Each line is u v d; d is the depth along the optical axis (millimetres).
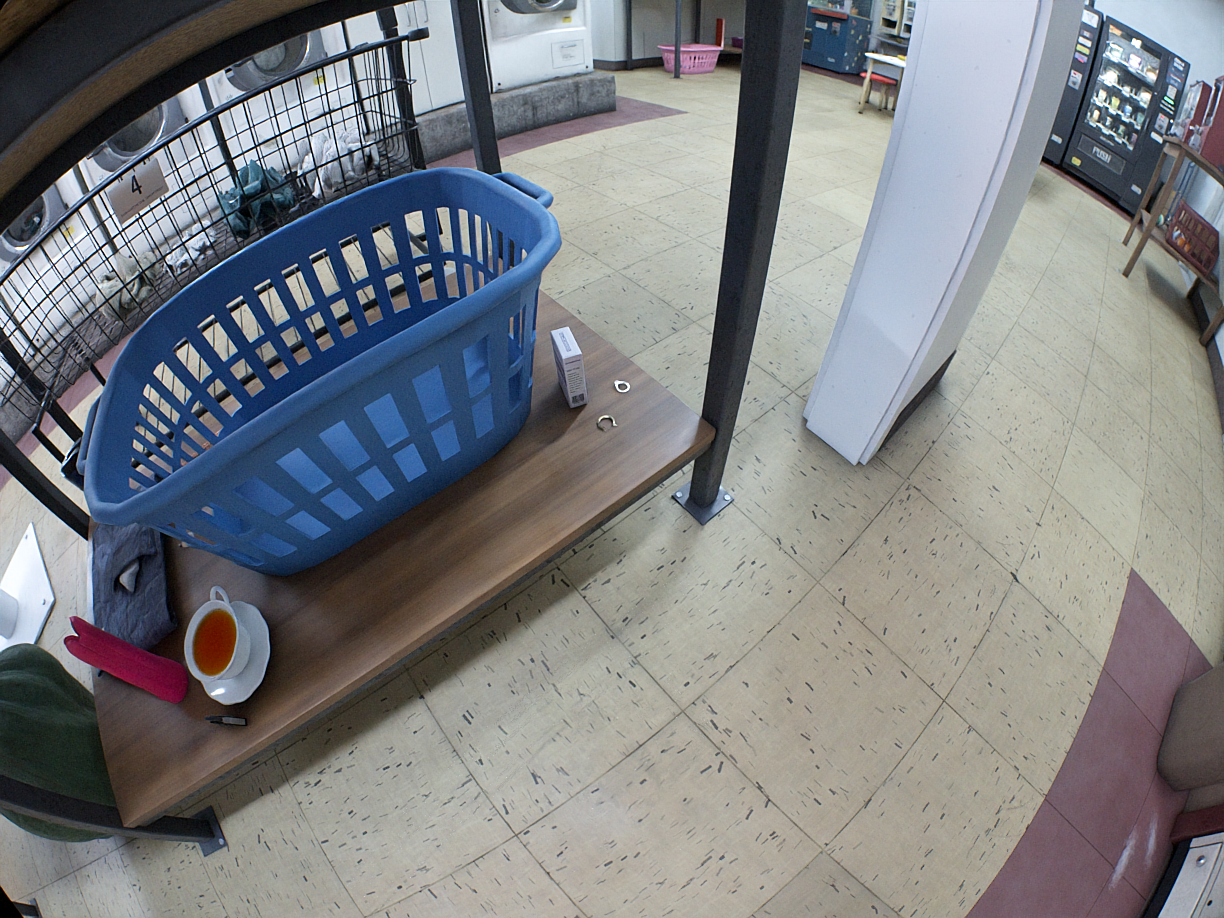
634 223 1469
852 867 460
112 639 301
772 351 1079
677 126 2224
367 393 390
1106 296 1408
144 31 64
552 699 639
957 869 422
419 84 1778
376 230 1267
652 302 1194
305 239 582
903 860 452
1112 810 392
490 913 432
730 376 574
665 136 2097
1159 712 474
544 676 660
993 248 615
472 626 705
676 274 1275
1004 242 679
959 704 591
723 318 523
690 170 1782
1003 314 1225
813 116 2566
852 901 425
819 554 773
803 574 752
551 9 1812
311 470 613
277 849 437
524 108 2125
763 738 596
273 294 1351
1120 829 359
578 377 639
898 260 584
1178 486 801
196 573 505
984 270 660
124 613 414
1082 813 413
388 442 643
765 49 285
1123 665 561
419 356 403
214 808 450
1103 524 761
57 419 610
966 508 813
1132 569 682
